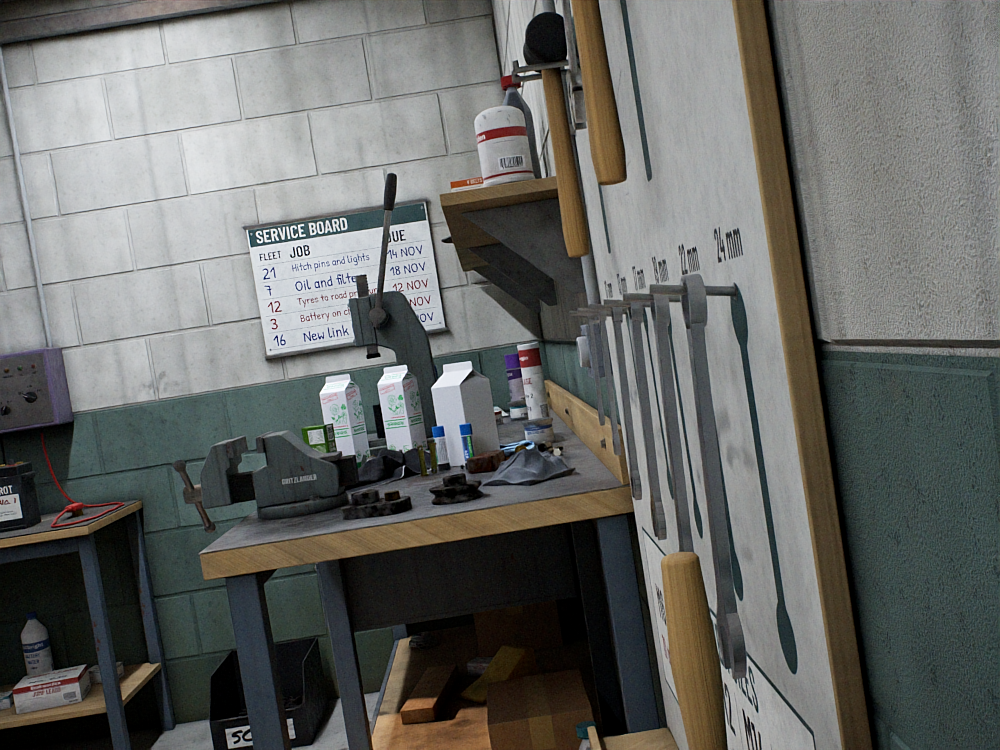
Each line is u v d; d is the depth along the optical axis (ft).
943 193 1.637
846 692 2.384
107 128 13.184
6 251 13.217
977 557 1.727
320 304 13.258
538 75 5.099
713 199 2.790
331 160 13.243
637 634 6.188
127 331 13.279
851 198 2.026
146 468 13.354
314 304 13.256
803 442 2.361
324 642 13.463
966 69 1.504
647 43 3.341
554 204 7.089
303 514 6.943
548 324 11.994
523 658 10.665
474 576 9.239
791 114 2.310
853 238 2.049
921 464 1.897
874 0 1.780
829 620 2.377
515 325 13.357
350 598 9.228
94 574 11.640
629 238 4.360
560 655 11.514
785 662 2.805
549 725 7.984
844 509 2.376
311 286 13.248
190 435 13.339
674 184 3.268
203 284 13.285
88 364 13.285
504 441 9.722
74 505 12.420
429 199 13.282
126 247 13.241
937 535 1.876
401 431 9.344
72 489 13.341
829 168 2.120
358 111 13.227
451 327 13.345
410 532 6.111
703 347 2.682
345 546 6.108
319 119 13.223
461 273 13.322
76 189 13.205
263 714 6.169
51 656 13.030
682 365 3.617
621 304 3.744
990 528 1.663
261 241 13.217
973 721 1.848
